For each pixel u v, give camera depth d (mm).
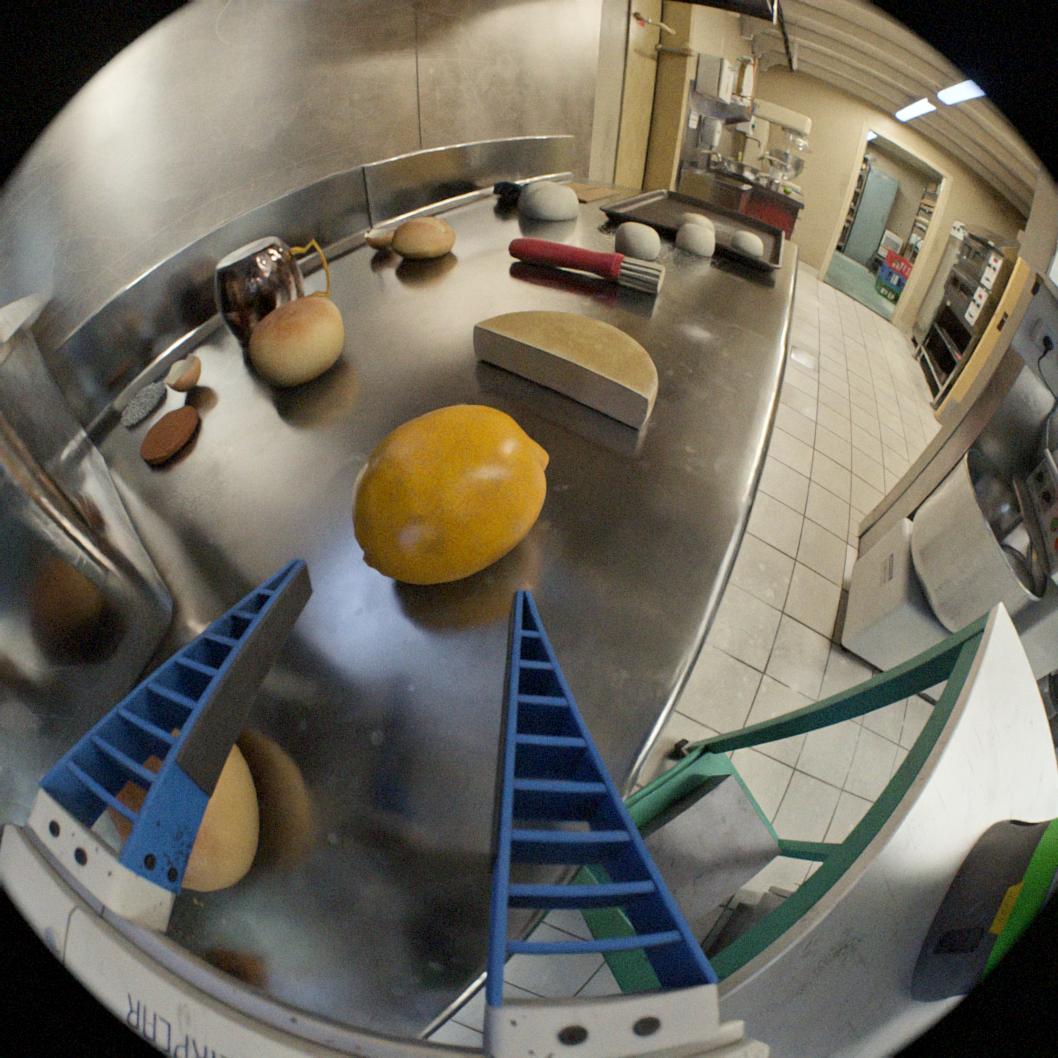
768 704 1003
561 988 583
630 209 596
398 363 301
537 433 260
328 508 227
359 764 156
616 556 215
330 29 166
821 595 1183
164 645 174
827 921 97
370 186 431
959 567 597
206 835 92
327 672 177
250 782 131
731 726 976
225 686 78
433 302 357
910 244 3082
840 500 1407
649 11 534
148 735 59
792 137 1739
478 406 178
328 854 131
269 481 238
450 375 291
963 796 114
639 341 325
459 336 321
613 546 218
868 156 2718
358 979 95
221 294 270
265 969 85
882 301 3153
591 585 206
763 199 1643
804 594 1186
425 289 374
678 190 1488
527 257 397
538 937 678
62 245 119
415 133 431
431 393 280
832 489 1435
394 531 155
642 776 916
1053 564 359
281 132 269
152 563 202
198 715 67
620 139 868
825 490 1430
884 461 1563
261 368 260
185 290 305
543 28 371
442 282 383
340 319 283
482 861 136
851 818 778
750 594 1188
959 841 96
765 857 537
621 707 174
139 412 278
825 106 1409
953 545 616
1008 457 578
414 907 122
